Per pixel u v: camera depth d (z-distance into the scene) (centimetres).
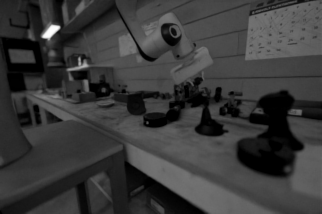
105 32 170.0
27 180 25.0
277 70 69.9
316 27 59.1
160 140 34.1
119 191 38.5
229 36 81.7
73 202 107.3
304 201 16.6
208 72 93.5
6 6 33.9
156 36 50.2
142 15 125.0
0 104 30.6
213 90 93.2
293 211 16.0
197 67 62.8
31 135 45.9
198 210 64.2
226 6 80.2
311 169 22.1
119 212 39.2
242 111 58.4
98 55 190.9
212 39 88.3
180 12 99.9
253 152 22.1
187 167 25.3
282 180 20.0
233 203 21.0
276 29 67.6
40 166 29.0
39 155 33.3
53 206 104.5
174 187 29.0
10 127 32.2
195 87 77.4
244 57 78.4
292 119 46.3
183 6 97.7
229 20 80.4
